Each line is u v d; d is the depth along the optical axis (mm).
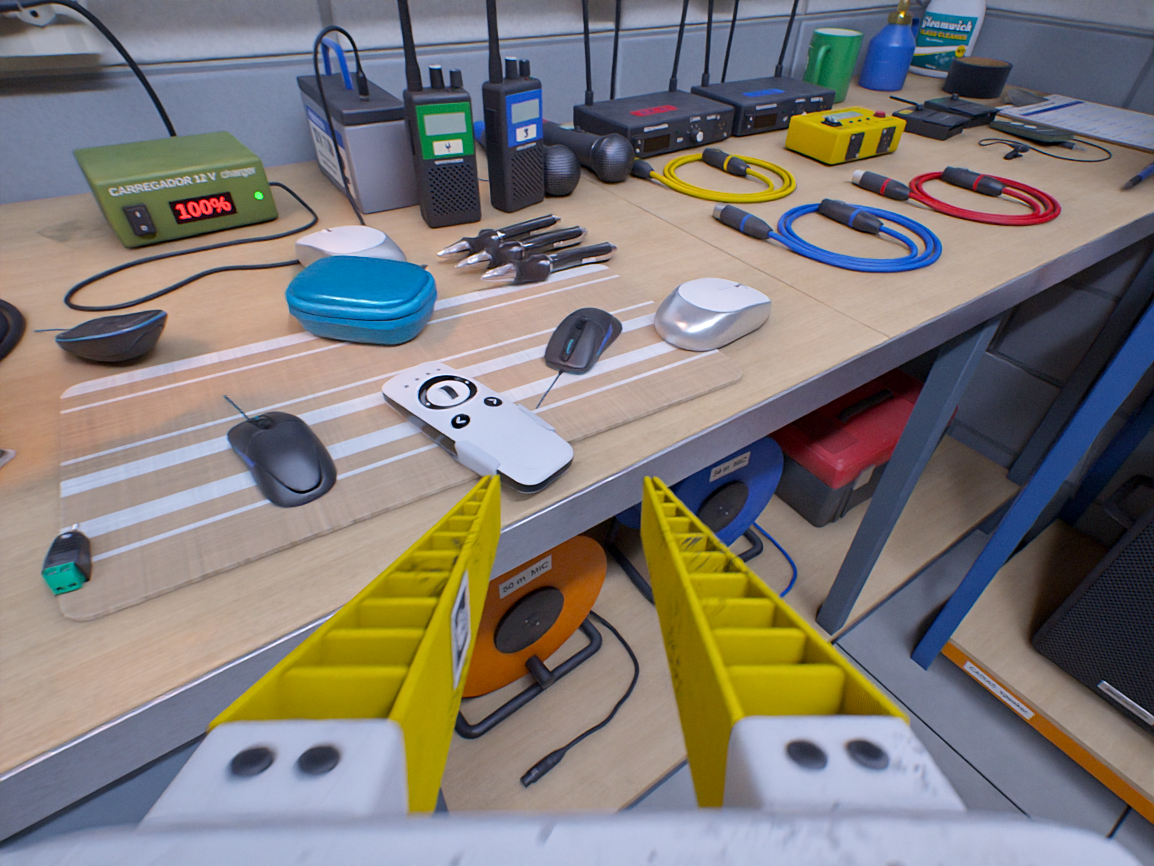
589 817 55
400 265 469
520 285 538
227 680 278
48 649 277
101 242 571
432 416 370
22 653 276
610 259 591
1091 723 1087
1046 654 1150
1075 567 1341
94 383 413
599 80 931
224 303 502
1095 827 1077
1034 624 1230
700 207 697
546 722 996
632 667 1072
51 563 290
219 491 346
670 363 457
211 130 691
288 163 751
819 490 1270
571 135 760
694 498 1045
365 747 71
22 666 271
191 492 344
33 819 258
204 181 565
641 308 516
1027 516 990
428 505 348
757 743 73
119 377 418
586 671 1063
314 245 523
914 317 529
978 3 1161
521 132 621
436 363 413
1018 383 1419
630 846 52
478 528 135
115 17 603
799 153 857
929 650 1249
